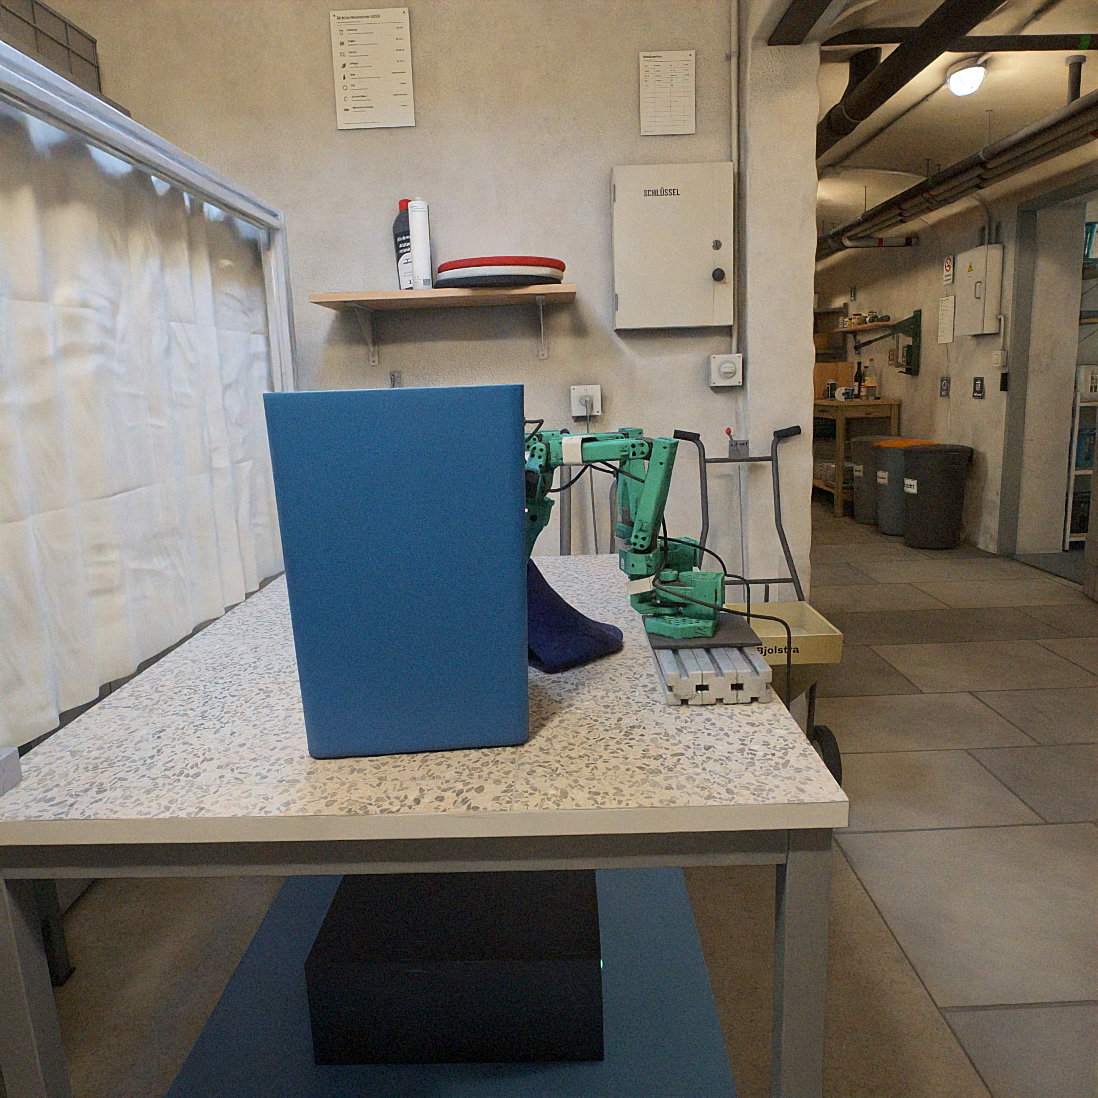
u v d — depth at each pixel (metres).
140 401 1.213
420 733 0.863
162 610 1.256
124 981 1.622
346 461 0.798
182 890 1.921
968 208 5.157
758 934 1.701
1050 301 4.773
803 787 0.769
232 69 2.266
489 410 0.801
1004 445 4.918
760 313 2.328
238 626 1.367
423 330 2.395
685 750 0.855
